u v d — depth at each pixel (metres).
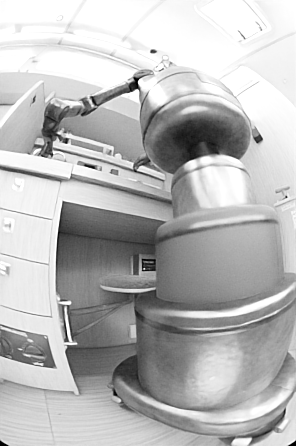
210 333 0.133
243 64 0.617
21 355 0.167
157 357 0.162
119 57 0.732
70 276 0.771
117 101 0.896
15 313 0.236
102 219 0.606
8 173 0.333
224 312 0.140
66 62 0.541
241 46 0.421
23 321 0.242
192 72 0.304
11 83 0.403
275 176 0.565
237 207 0.213
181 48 0.633
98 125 1.078
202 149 0.380
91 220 0.617
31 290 0.299
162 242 0.290
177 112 0.312
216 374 0.100
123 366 0.258
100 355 0.577
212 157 0.298
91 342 0.672
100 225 0.685
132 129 1.154
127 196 0.570
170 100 0.308
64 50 0.484
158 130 0.371
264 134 0.608
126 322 0.849
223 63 0.691
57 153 0.881
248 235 0.195
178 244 0.250
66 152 0.954
